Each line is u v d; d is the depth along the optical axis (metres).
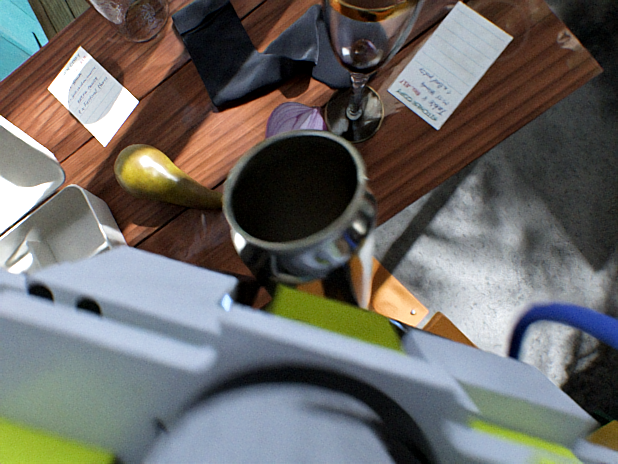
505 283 1.154
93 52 0.373
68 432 0.054
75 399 0.053
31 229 0.335
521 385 0.072
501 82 0.298
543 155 1.168
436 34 0.311
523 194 1.168
